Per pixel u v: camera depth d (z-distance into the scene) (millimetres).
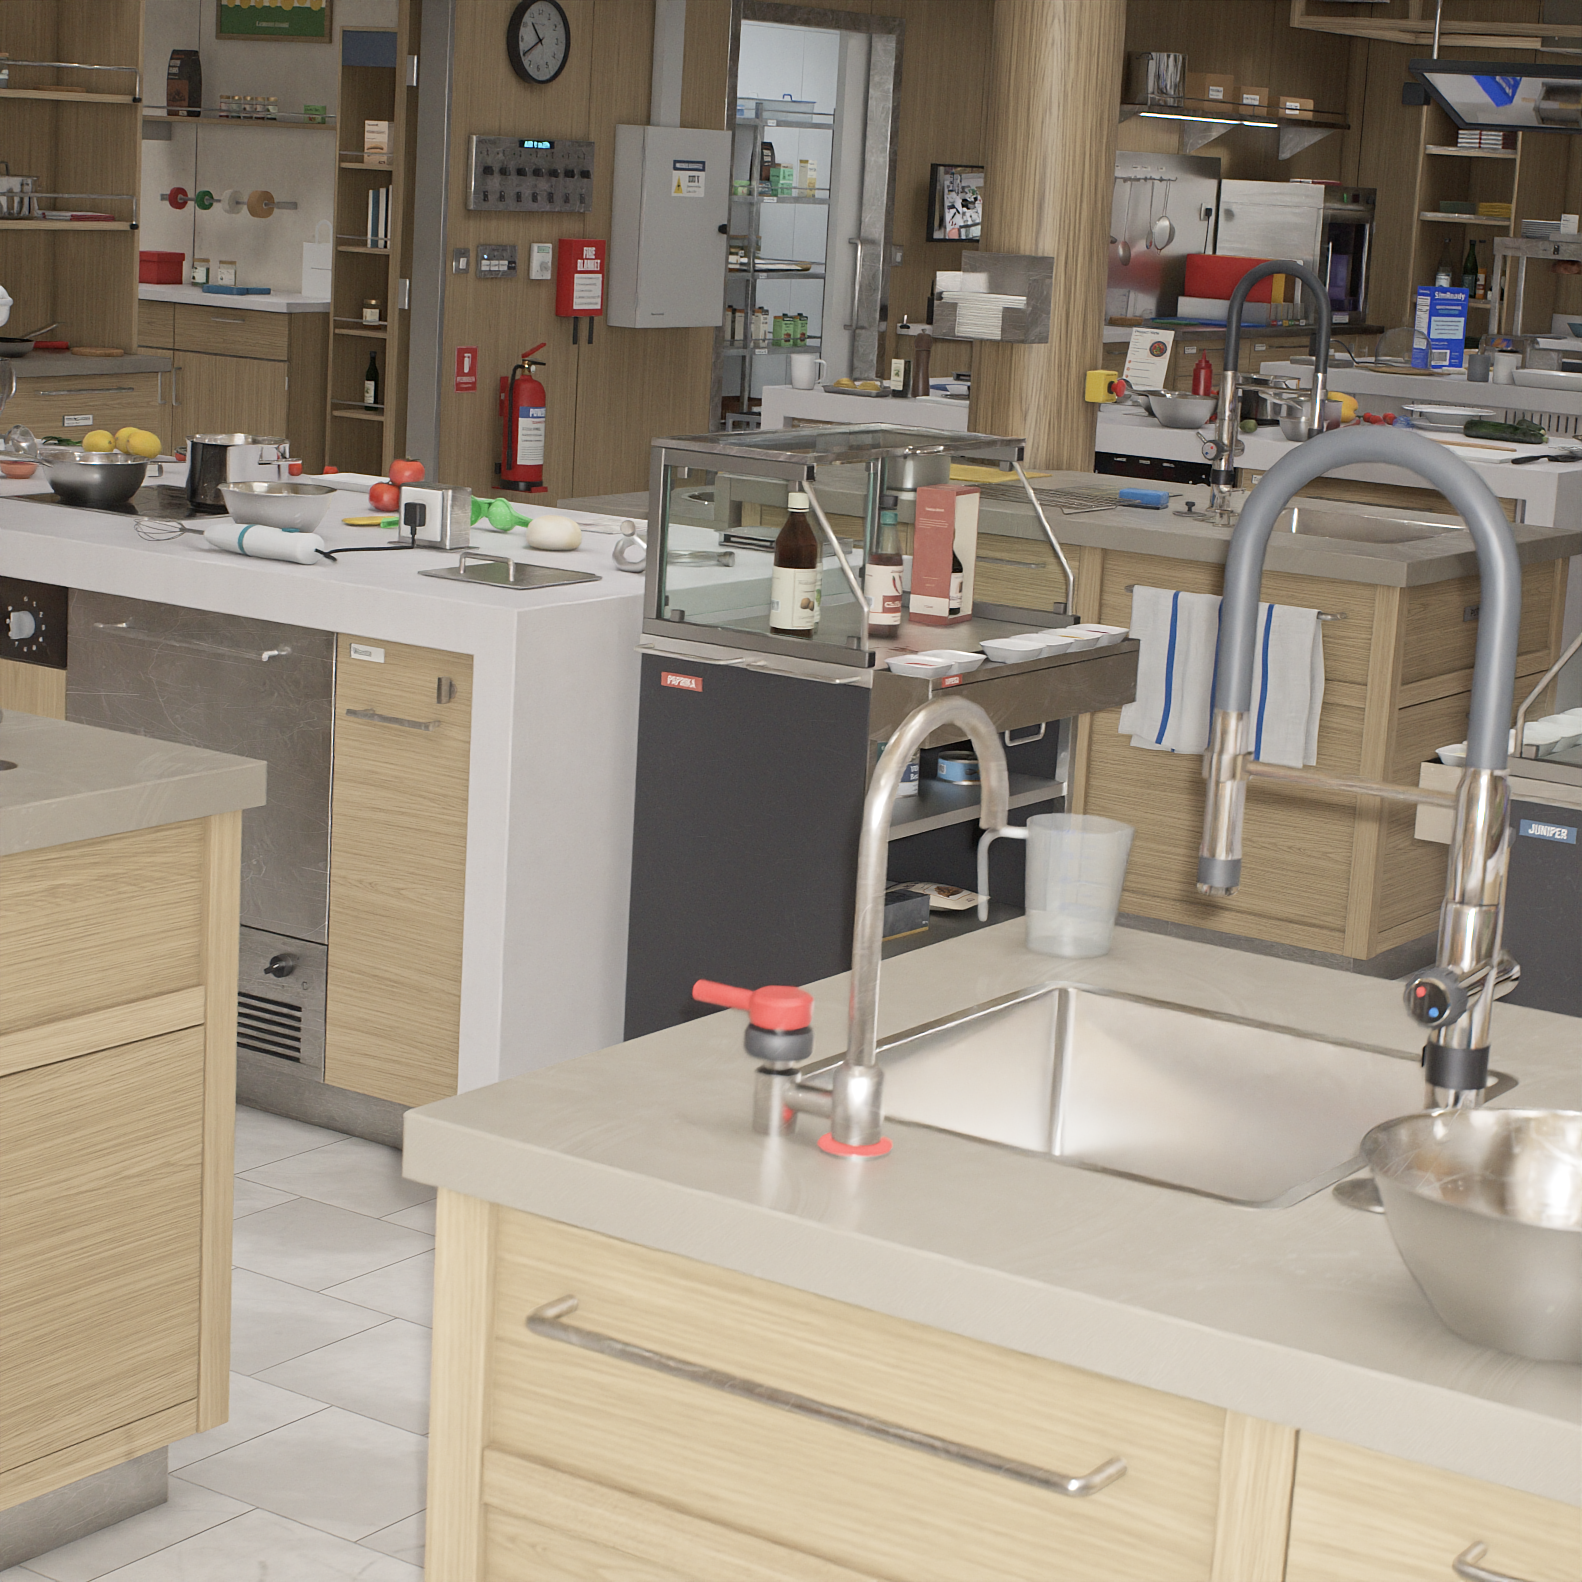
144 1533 3826
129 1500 3861
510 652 4940
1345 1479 2083
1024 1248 2234
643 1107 2509
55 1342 3650
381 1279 4720
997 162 7754
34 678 5565
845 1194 2328
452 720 5059
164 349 13137
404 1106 5304
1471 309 16575
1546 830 4306
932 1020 2804
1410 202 16703
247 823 5329
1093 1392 2194
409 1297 4654
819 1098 2433
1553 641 7151
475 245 11318
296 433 12856
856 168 13402
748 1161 2391
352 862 5212
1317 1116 2826
